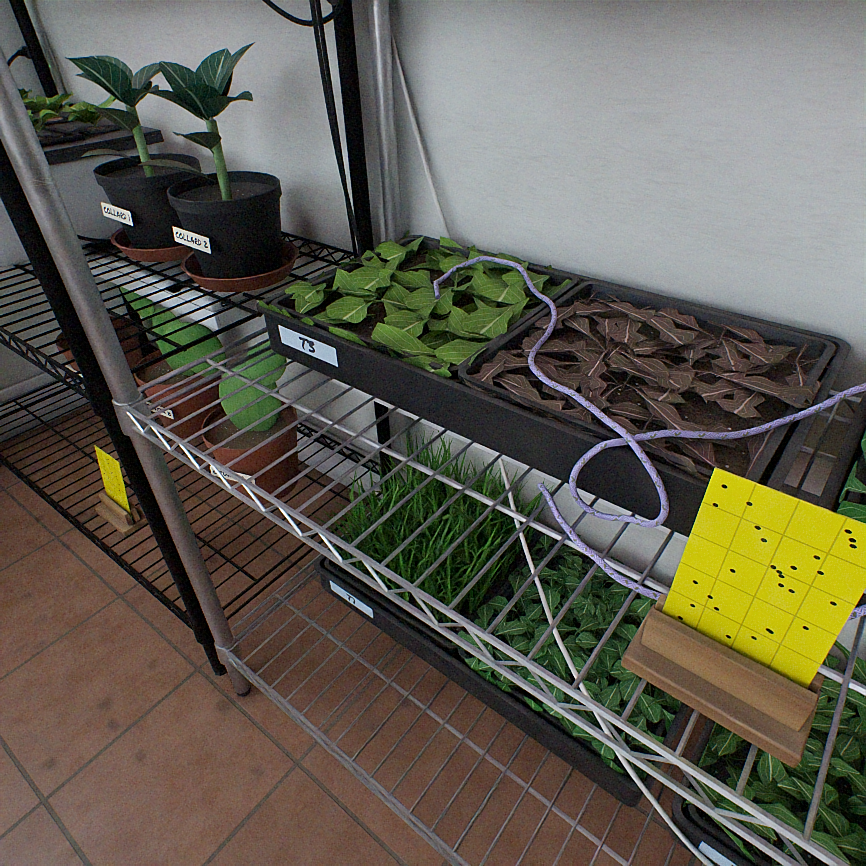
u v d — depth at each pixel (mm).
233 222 797
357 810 850
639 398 537
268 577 1179
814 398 507
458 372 550
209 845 822
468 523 878
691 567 348
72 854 820
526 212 766
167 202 906
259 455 1056
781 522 308
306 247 1071
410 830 829
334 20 753
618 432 462
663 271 695
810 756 656
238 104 999
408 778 881
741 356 562
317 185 977
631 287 691
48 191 510
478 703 967
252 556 1223
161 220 918
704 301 683
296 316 653
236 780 885
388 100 768
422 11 723
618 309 643
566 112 675
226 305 932
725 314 633
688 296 691
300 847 817
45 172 505
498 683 771
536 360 572
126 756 918
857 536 288
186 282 975
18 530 1299
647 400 511
